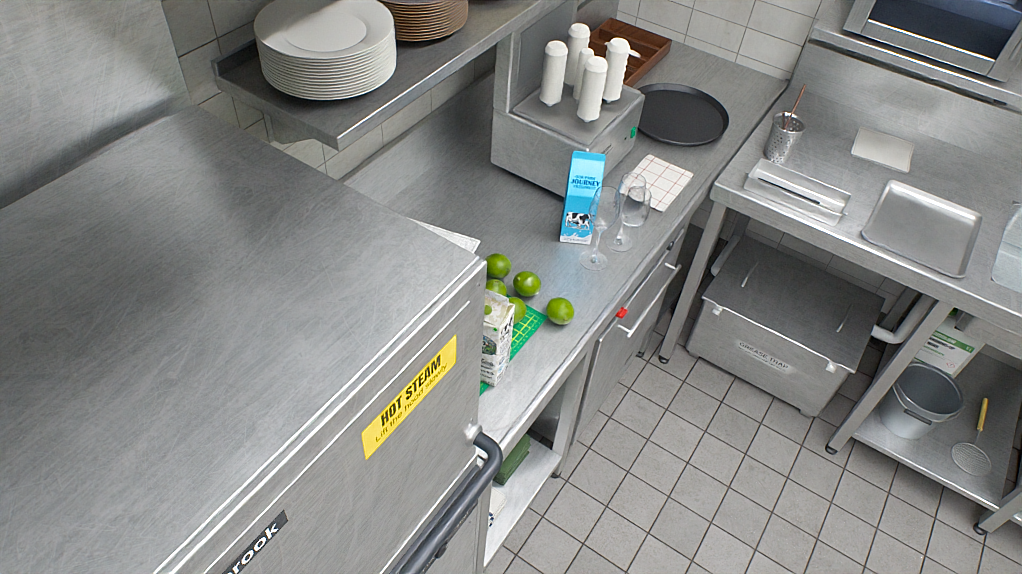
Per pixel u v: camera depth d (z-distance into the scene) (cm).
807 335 240.1
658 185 204.8
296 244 101.1
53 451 77.9
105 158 111.3
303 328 91.1
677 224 193.5
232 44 130.8
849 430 237.2
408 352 92.6
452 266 99.9
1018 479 229.8
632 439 248.4
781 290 253.4
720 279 255.4
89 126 111.1
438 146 204.2
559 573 215.9
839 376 236.5
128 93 114.1
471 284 99.9
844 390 267.7
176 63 118.9
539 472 220.5
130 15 108.5
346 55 118.5
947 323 240.4
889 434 236.9
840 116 235.4
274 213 105.1
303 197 107.8
